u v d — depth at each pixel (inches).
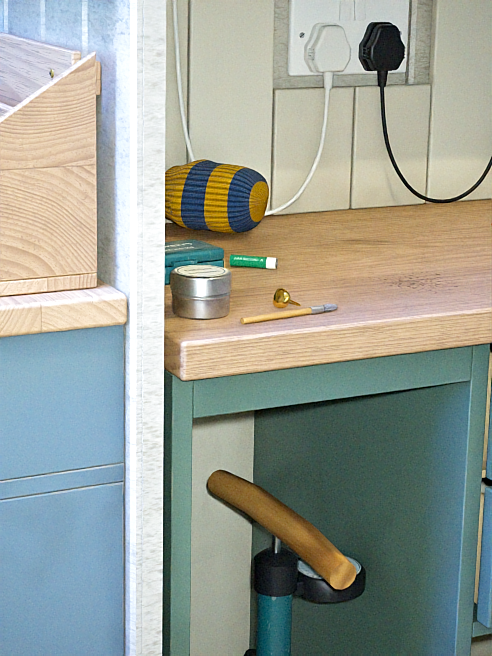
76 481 46.12
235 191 59.48
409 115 67.29
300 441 63.95
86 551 46.85
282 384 48.93
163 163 44.28
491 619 54.26
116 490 46.81
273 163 64.91
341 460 60.98
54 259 44.76
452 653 55.07
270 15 63.13
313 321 48.64
